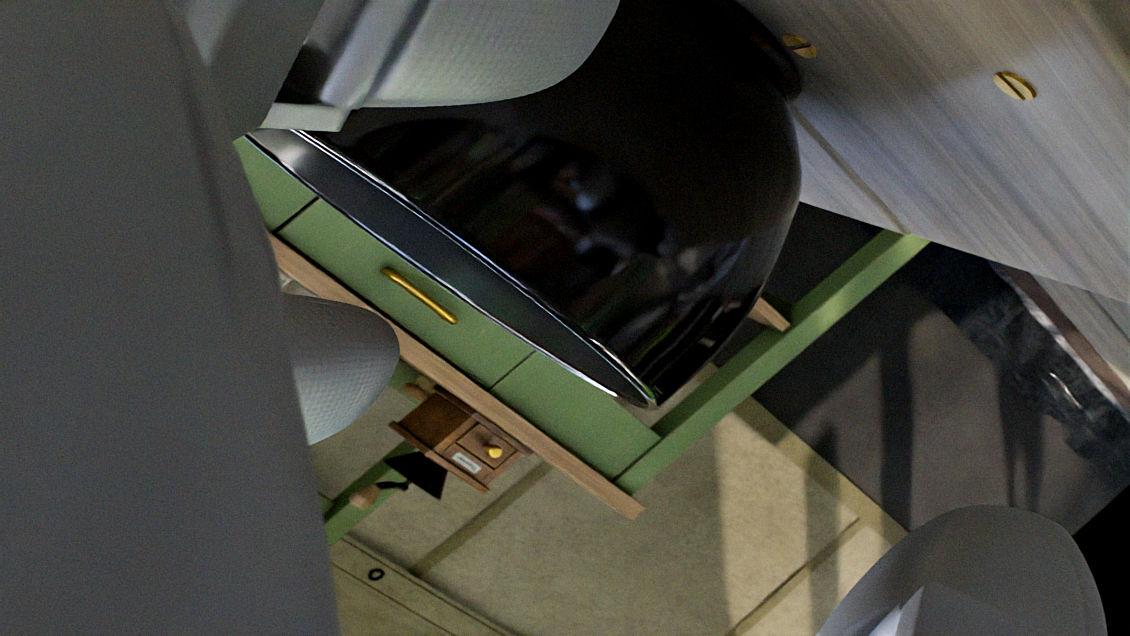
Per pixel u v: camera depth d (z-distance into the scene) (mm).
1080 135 251
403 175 255
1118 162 251
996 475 3252
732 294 287
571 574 2845
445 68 141
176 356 55
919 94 279
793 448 2962
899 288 2916
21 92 63
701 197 272
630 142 264
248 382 57
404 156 256
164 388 54
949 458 3169
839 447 3016
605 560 2867
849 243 2813
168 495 51
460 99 148
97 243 57
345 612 2633
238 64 108
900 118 296
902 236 2211
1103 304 2765
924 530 129
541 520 2749
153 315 56
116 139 63
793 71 306
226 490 53
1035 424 3233
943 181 313
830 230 2780
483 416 2117
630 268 266
